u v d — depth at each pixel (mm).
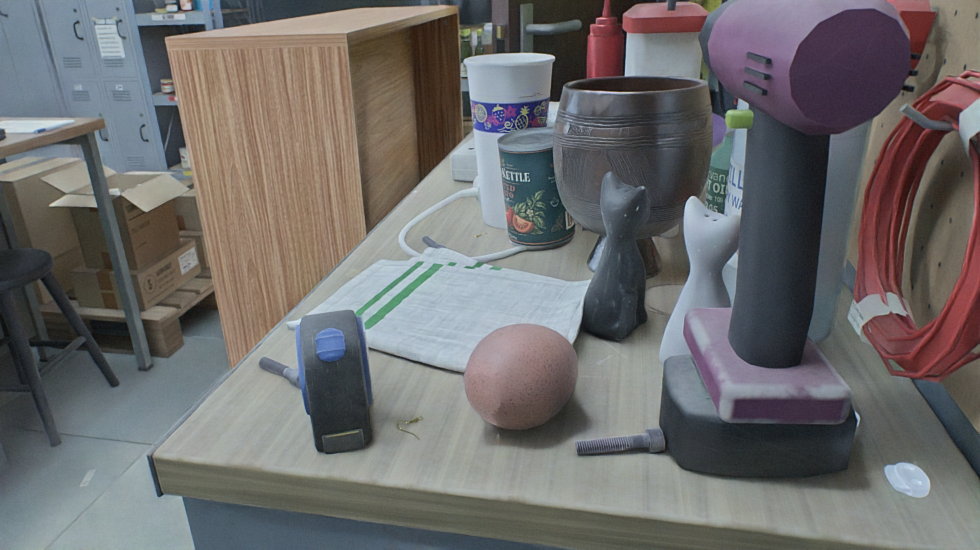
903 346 336
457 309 532
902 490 336
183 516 1549
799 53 257
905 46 253
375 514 371
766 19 285
